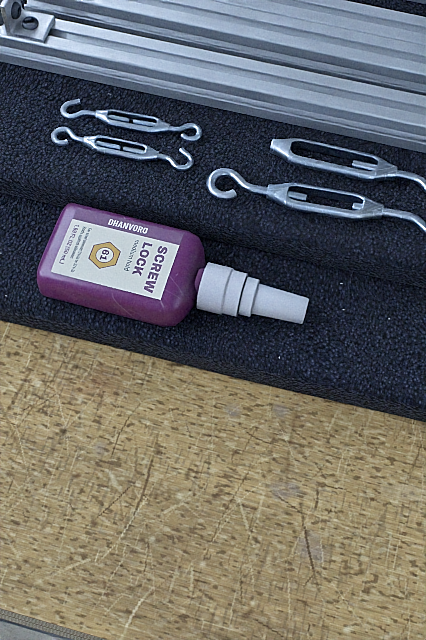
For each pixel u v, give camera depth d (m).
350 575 0.532
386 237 0.581
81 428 0.571
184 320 0.579
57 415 0.575
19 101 0.627
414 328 0.579
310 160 0.596
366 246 0.578
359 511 0.550
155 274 0.559
